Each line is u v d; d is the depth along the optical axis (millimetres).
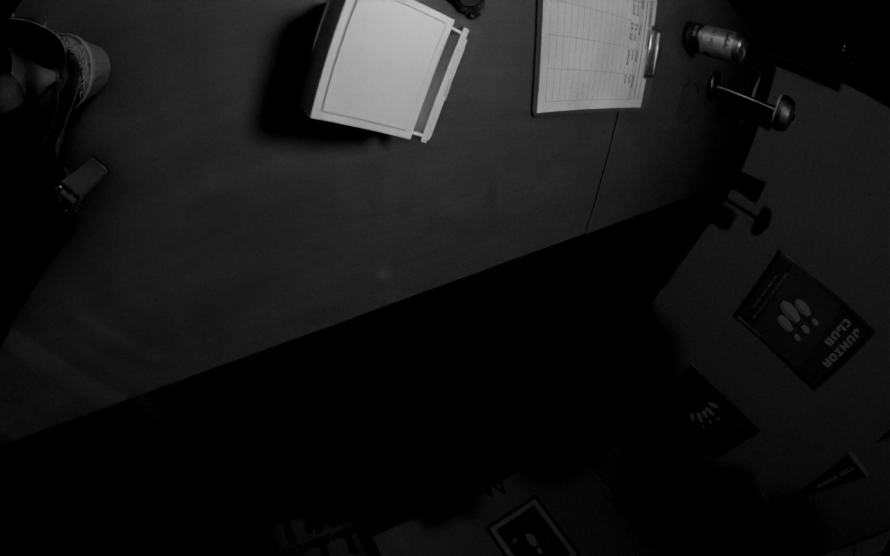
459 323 2519
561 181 485
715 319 1510
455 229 436
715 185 976
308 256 344
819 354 910
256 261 311
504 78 321
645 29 350
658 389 2046
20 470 807
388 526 2643
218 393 1658
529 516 2725
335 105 179
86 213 172
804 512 896
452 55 198
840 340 793
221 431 1869
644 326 2048
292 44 202
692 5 353
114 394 279
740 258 1278
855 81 3286
